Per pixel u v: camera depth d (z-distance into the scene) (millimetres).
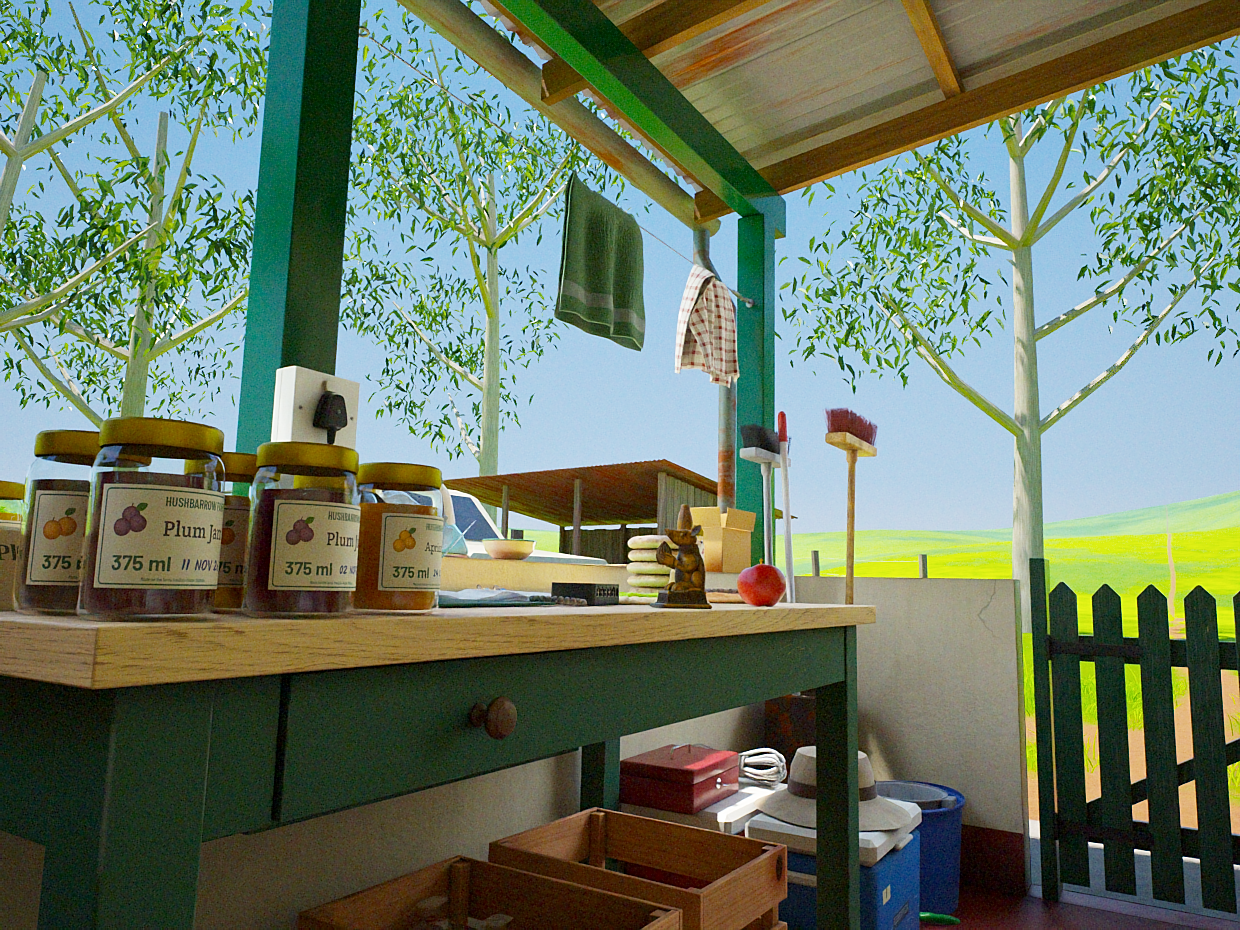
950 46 2648
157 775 495
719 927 1256
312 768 583
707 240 3478
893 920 1714
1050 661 2427
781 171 3084
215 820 527
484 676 733
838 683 1549
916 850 1880
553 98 2459
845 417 2451
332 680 600
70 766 493
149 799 490
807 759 1829
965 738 2482
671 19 2254
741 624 1107
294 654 543
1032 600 2431
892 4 2444
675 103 2437
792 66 2676
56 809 495
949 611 2547
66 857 483
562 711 823
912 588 2611
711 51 2575
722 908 1267
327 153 1371
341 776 603
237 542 634
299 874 1254
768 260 2930
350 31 1424
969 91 2766
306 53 1349
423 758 669
